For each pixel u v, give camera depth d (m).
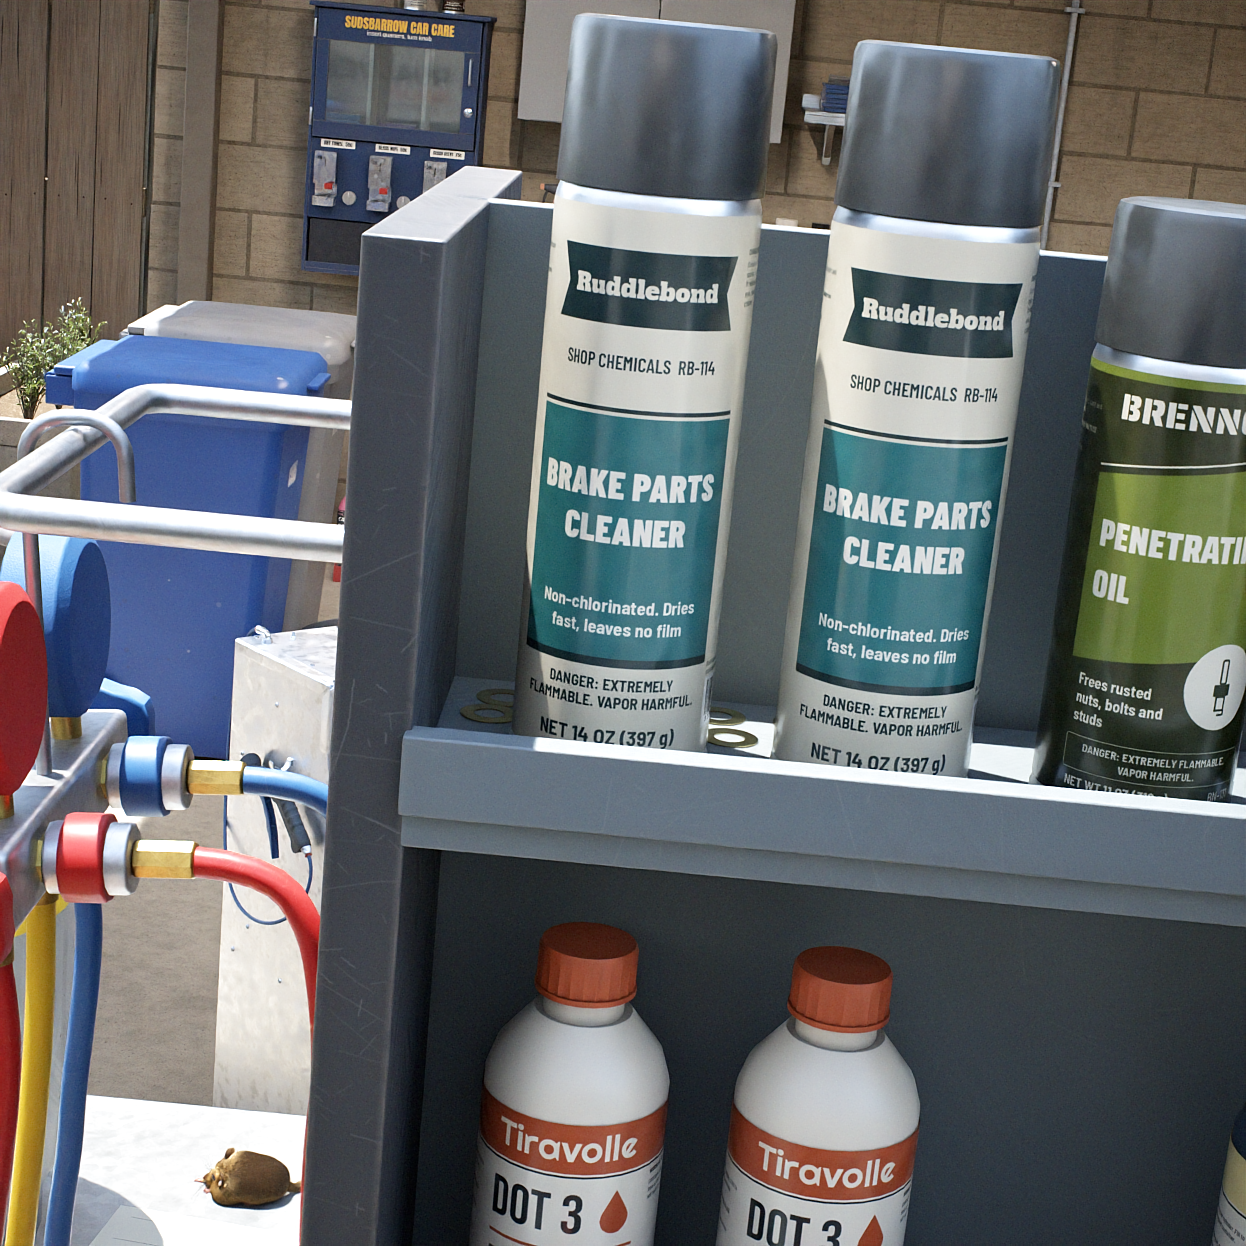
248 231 6.912
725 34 0.672
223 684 4.980
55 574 0.845
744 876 0.688
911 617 0.710
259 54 6.775
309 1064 3.027
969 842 0.677
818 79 6.748
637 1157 0.771
